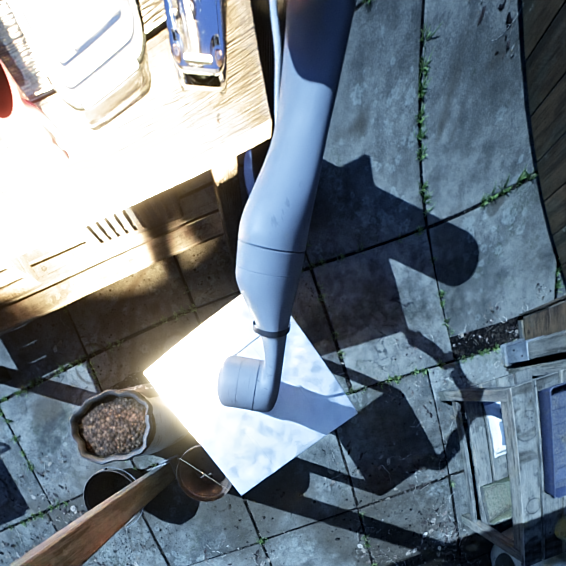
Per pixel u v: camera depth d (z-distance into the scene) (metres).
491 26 1.152
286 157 0.306
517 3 1.146
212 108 0.616
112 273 1.137
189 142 0.629
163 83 0.606
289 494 1.724
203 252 1.317
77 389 1.499
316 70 0.280
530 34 1.136
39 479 1.645
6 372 1.440
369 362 1.510
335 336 1.462
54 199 0.654
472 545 1.868
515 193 1.281
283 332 0.445
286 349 0.786
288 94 0.297
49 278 1.133
